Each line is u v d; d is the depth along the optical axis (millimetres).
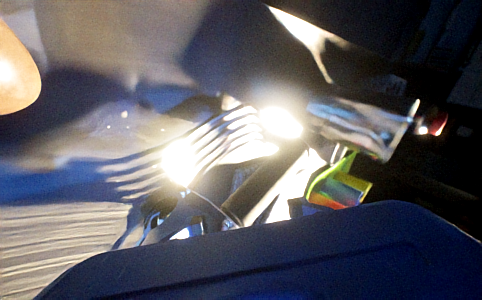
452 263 78
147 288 93
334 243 100
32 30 123
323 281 83
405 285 72
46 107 141
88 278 106
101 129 171
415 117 491
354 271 85
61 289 99
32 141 144
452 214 5151
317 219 121
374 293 72
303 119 421
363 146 355
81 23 137
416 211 112
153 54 175
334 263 91
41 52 129
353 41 2287
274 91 315
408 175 6830
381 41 2919
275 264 93
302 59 332
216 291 69
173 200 247
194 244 119
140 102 184
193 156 254
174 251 116
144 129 197
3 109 99
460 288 68
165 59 184
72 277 107
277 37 271
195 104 225
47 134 148
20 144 140
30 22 121
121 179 201
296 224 120
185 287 93
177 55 190
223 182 319
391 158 13044
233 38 224
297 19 284
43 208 165
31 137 142
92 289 98
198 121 238
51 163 156
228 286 69
